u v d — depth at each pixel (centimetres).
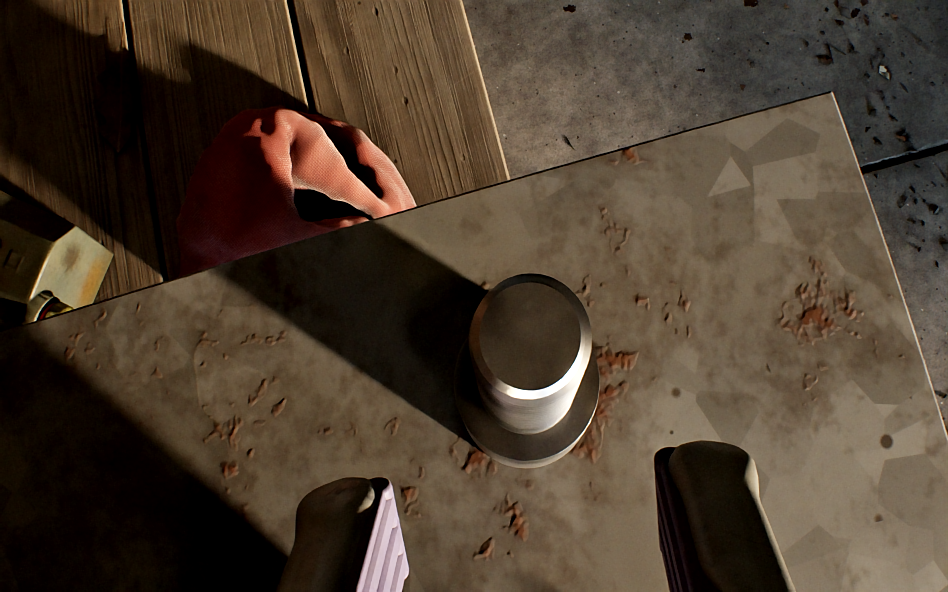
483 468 21.2
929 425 20.9
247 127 65.5
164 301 22.4
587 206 22.4
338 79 75.7
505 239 22.3
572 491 21.0
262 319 22.2
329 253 22.4
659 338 21.7
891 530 20.5
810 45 119.6
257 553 21.0
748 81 118.9
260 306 22.2
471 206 22.5
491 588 20.7
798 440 21.0
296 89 75.6
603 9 121.8
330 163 66.6
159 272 73.0
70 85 76.8
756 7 121.0
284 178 64.0
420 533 21.0
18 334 22.4
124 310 22.4
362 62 75.9
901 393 21.1
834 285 21.7
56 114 76.3
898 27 119.6
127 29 78.1
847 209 22.1
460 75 75.2
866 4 120.5
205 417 21.7
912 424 21.0
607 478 21.0
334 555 11.9
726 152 22.5
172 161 74.9
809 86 118.4
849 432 21.0
